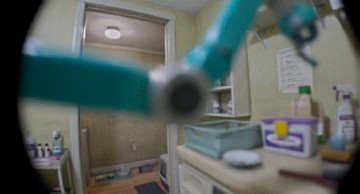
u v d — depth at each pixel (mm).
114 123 2529
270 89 995
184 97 207
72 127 1100
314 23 263
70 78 161
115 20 1818
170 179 1549
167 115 205
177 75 203
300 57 306
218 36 239
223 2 1379
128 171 2336
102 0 1267
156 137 2887
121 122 2589
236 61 1082
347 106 546
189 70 208
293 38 295
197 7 1660
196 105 218
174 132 1548
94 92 173
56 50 154
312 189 290
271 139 569
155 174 2396
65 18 1121
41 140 984
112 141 2488
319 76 741
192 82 209
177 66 205
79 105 169
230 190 451
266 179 366
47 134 1013
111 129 2497
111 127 2500
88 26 1886
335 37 662
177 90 204
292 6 270
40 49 145
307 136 464
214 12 1495
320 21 686
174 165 1521
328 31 690
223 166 470
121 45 2628
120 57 2657
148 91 198
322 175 315
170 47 1599
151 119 2864
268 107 1006
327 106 707
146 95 198
